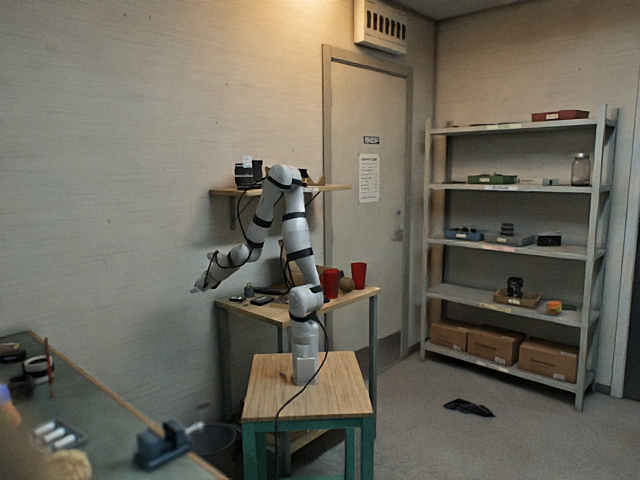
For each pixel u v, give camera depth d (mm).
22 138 1491
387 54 2885
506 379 3024
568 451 2263
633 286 2665
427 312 3578
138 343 1852
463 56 3168
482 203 3200
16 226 1503
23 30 1465
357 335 2935
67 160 1596
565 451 2263
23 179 1504
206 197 2019
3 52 1433
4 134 1455
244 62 2099
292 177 1556
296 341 1532
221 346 2124
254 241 1637
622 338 2721
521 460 2198
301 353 1529
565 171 2821
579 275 2837
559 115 2569
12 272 1507
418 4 2918
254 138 2182
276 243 2349
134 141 1761
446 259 3432
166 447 869
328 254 2633
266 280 2323
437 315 3547
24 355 1311
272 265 2343
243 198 2168
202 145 1980
